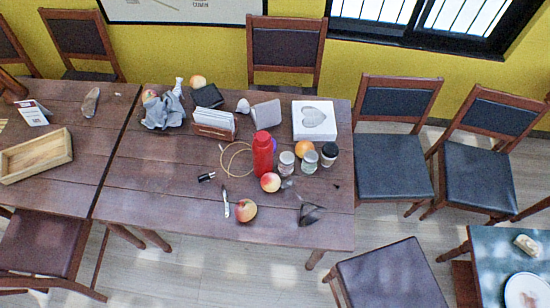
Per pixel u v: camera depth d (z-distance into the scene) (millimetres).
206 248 1760
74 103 1352
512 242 1304
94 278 1484
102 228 1804
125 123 1305
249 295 1625
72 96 1375
